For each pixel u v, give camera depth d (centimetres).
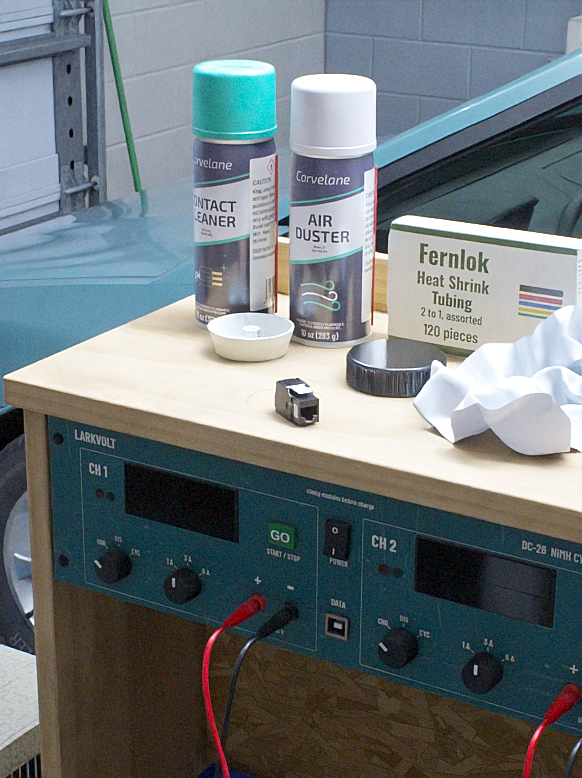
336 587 112.9
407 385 117.7
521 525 102.6
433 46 625.2
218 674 148.7
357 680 140.8
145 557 121.1
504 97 262.9
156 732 144.1
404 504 108.1
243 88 124.8
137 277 299.4
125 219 344.0
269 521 114.2
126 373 122.3
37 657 130.5
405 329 127.7
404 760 140.6
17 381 121.0
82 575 124.9
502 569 105.4
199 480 116.3
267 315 129.1
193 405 116.2
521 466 106.4
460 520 106.2
